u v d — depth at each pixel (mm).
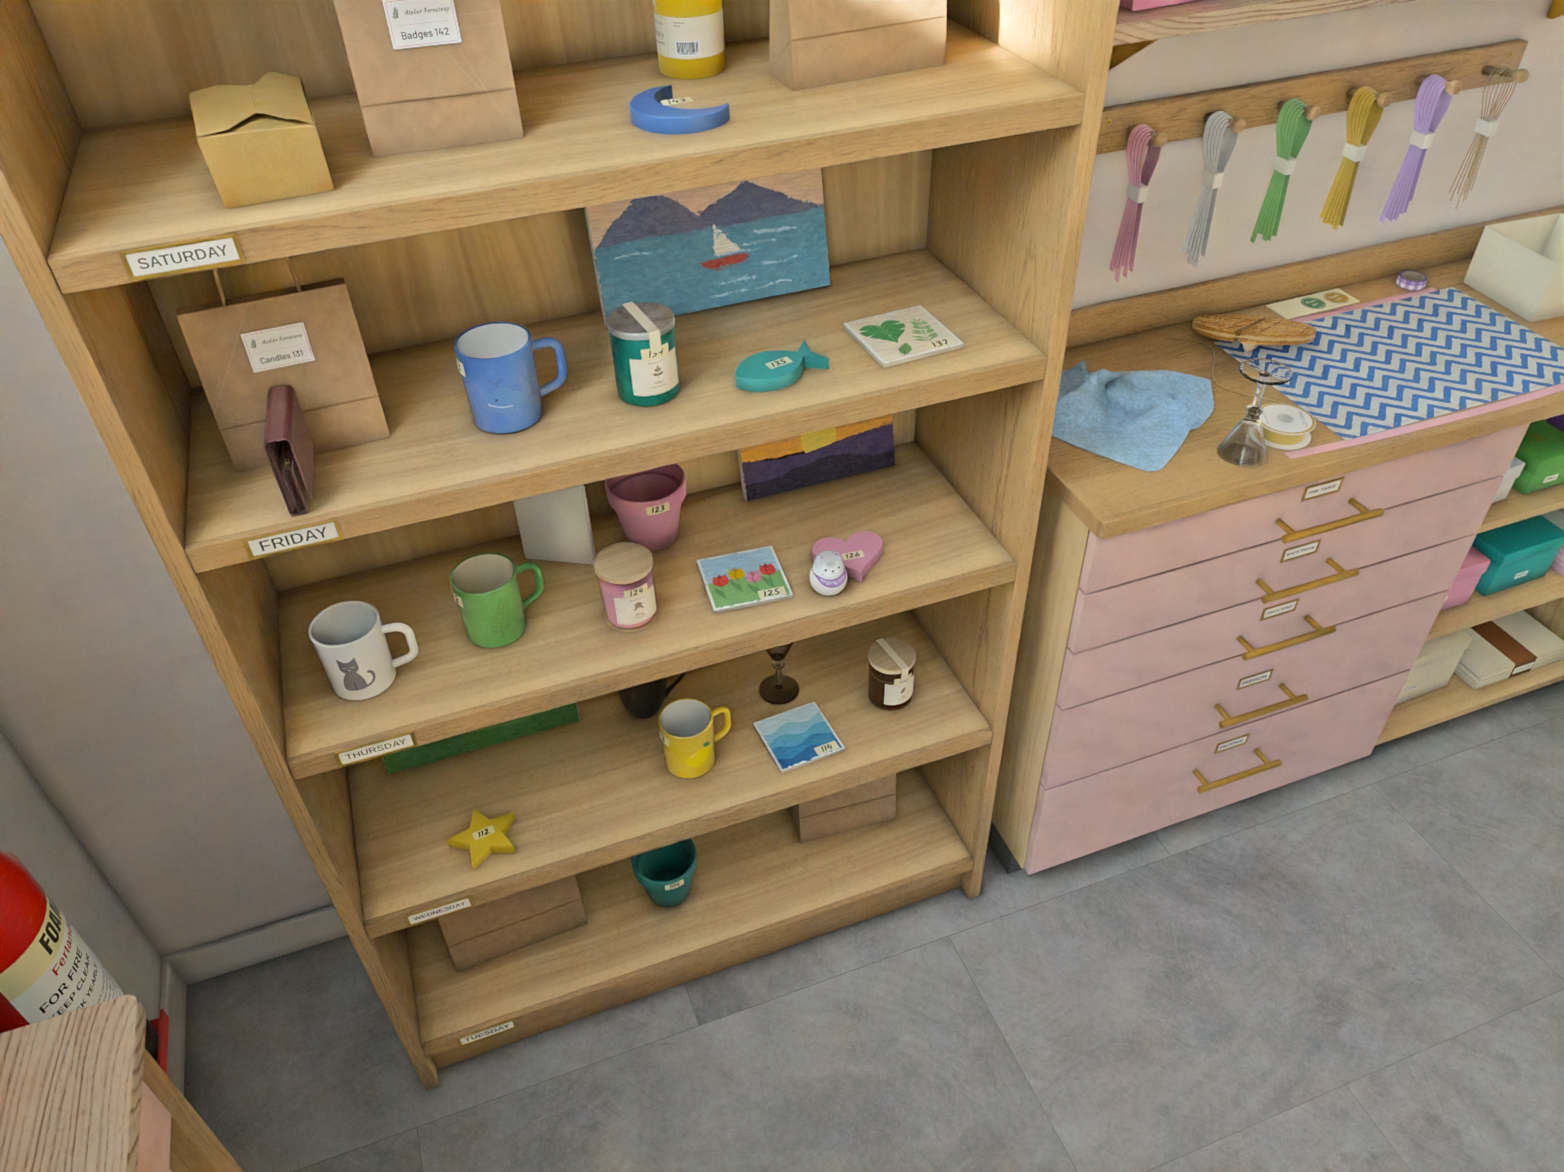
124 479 1037
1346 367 1723
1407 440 1576
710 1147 1753
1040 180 1262
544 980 1841
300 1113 1808
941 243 1527
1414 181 1764
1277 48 1605
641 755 1753
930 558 1564
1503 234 1880
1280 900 2056
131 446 1021
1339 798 2224
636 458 1224
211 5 1115
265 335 1145
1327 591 1775
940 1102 1796
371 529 1162
